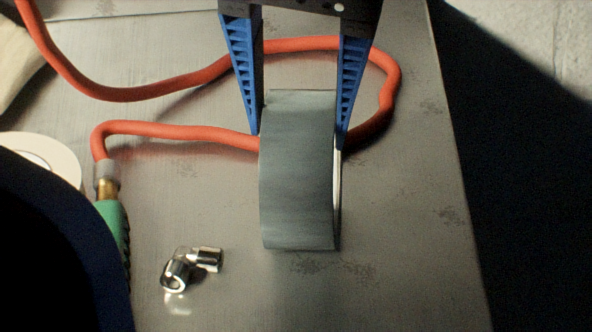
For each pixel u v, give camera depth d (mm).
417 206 967
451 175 991
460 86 1259
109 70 1107
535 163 1328
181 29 1146
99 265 202
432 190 979
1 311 214
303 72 1093
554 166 1332
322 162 864
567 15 1211
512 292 1449
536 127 1297
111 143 1036
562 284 1445
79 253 199
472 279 910
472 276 912
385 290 906
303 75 1090
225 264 932
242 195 984
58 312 206
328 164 863
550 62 1246
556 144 1313
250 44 829
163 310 901
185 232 958
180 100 1072
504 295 1452
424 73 1085
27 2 890
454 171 994
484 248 1402
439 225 951
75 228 199
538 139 1307
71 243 199
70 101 1078
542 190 1352
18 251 202
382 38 1123
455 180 986
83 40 1141
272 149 867
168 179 1001
